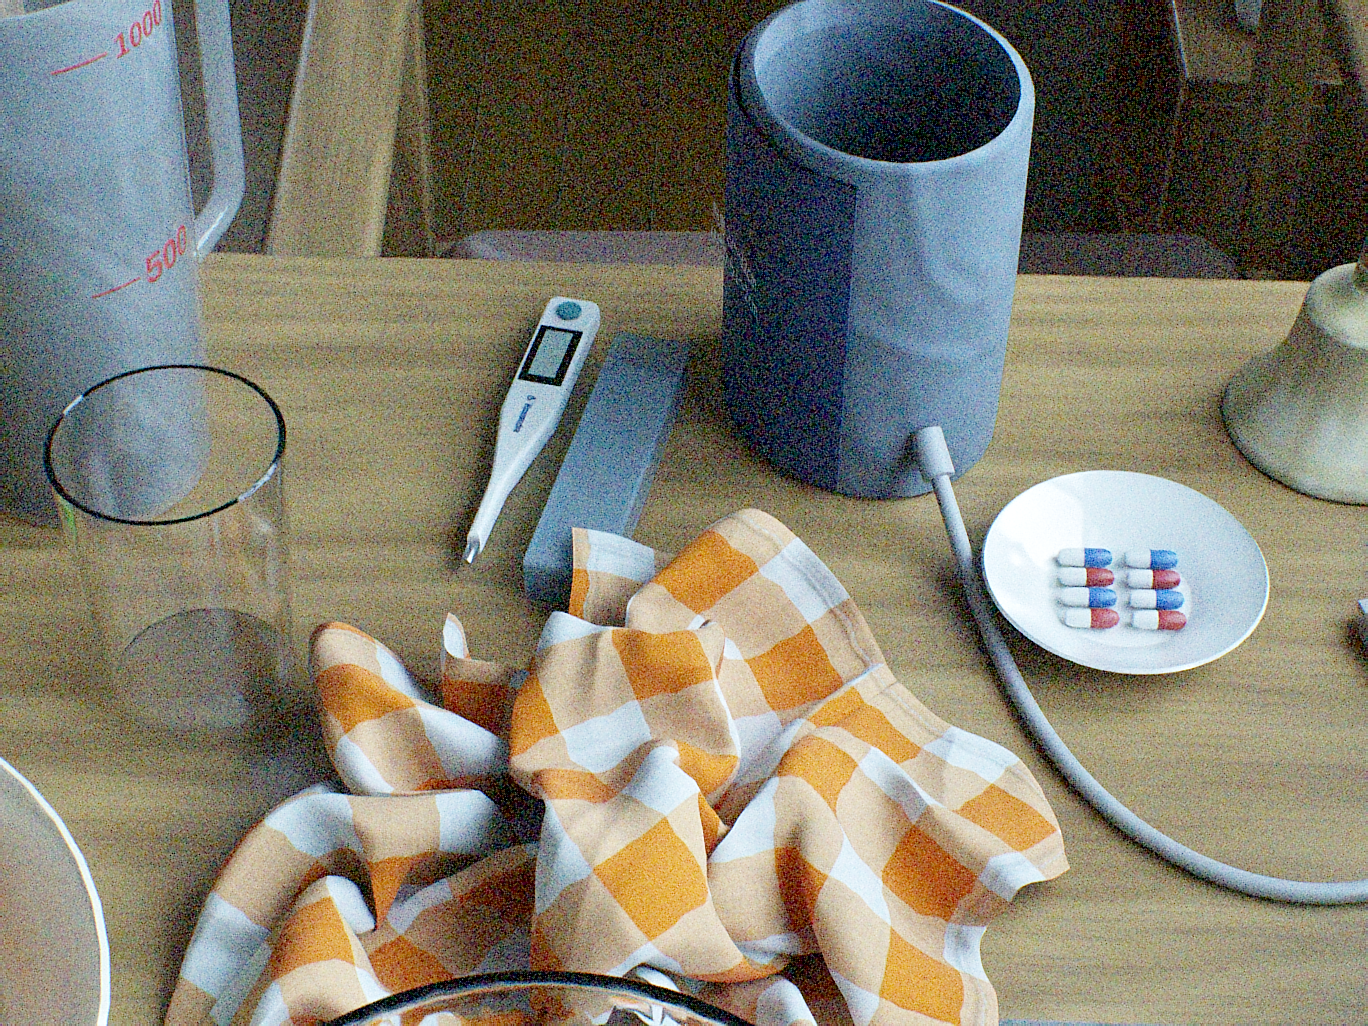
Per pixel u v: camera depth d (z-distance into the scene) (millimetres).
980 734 809
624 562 840
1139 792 793
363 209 1090
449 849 741
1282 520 878
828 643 824
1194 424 912
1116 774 798
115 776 795
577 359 920
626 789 721
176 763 798
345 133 1128
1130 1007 737
